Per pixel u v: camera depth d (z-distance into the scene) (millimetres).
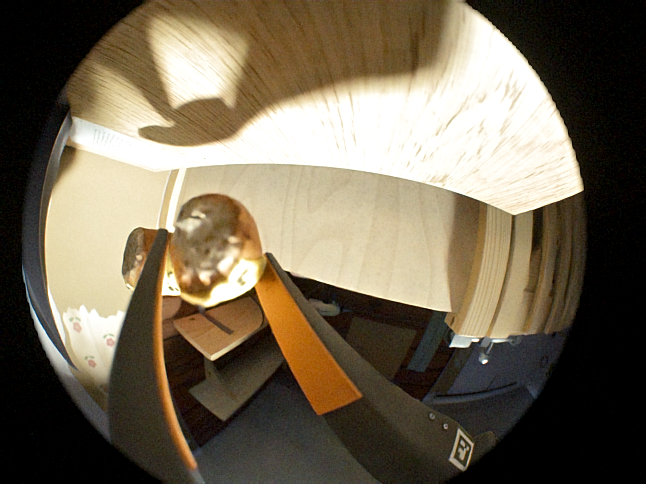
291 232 197
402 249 155
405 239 155
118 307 203
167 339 365
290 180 202
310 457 501
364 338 1330
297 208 197
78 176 95
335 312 660
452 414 626
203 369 513
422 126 51
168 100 54
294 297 57
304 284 1192
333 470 366
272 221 207
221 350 361
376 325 1307
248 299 730
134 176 216
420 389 1050
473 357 856
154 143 111
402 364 1196
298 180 199
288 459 467
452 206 137
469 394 694
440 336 1073
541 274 62
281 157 126
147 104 52
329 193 185
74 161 76
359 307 1387
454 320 128
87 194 125
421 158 74
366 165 106
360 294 1393
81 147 72
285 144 103
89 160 109
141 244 53
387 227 162
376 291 161
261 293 69
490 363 723
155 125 79
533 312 59
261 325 538
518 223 86
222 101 62
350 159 104
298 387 1297
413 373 1121
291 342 51
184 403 379
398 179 159
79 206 111
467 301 116
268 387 1217
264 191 214
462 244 131
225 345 385
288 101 60
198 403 466
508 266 94
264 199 213
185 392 402
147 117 66
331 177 185
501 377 550
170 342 375
